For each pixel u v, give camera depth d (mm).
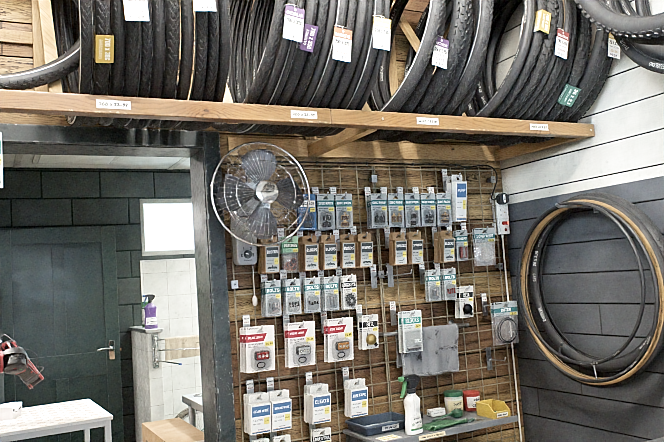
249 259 2341
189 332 5881
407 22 2705
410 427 2339
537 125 2415
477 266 2899
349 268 2619
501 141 2597
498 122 2335
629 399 2439
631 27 1968
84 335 5377
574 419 2671
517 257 2936
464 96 2221
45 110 1678
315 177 2592
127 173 5791
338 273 2548
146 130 2302
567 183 2681
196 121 1994
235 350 2381
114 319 5463
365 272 2649
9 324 5166
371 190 2698
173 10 1699
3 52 2140
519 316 2933
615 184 2471
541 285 2760
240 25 2471
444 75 2129
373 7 1980
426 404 2713
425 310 2757
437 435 2341
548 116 2467
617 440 2490
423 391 2713
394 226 2596
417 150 2806
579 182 2620
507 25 2957
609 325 2510
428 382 2728
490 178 2951
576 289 2646
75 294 5381
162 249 5949
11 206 5358
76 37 2218
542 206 2797
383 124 2121
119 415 5405
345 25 1940
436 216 2708
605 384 2397
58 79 1794
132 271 5726
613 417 2503
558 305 2732
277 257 2347
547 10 2274
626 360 2367
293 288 2374
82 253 5432
